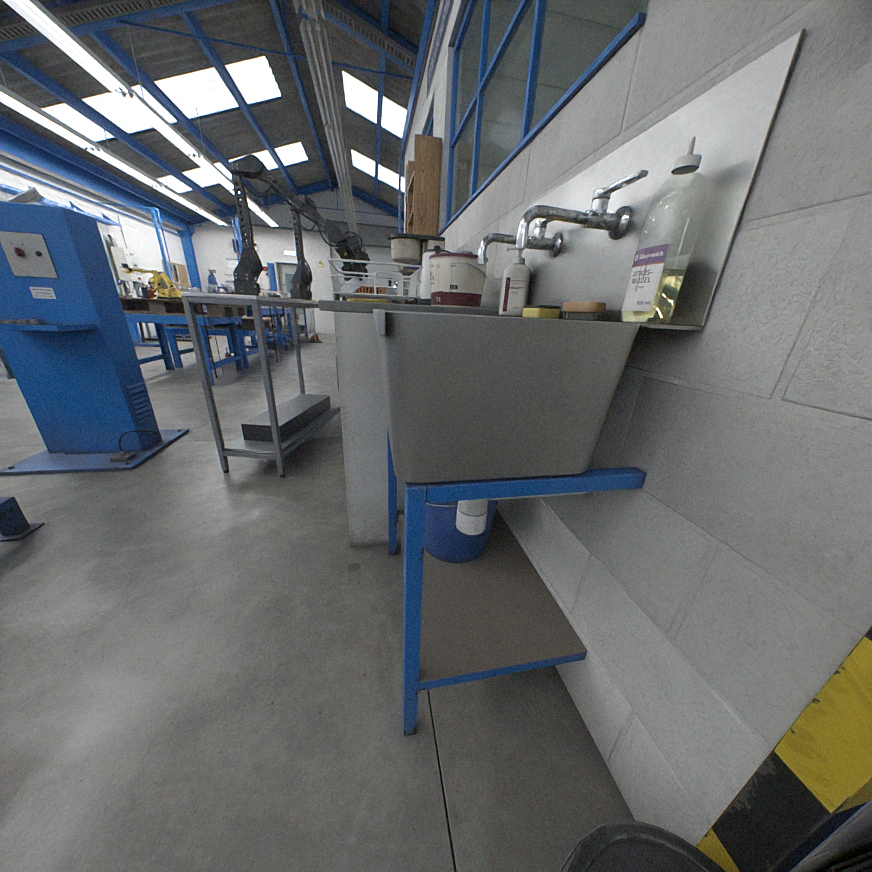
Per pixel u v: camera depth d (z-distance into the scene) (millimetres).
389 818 588
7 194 4723
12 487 1522
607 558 650
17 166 4870
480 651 702
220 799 600
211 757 655
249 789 614
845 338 315
